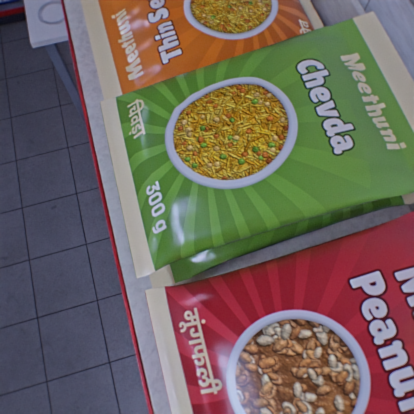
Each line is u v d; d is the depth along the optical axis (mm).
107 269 1927
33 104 2277
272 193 294
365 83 333
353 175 295
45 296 1873
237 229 299
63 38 1330
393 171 301
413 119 319
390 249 271
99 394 1720
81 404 1703
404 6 396
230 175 298
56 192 2074
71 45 479
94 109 448
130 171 338
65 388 1726
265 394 245
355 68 339
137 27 445
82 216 2027
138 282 376
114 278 1912
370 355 242
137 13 445
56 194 2070
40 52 2421
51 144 2181
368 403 235
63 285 1894
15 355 1772
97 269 1926
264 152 298
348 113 313
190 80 337
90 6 467
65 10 503
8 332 1808
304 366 246
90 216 2028
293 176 293
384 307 253
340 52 344
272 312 263
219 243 307
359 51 347
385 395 235
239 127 307
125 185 340
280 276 275
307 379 244
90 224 2012
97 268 1928
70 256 1948
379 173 297
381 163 303
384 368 239
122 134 350
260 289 272
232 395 250
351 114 314
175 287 299
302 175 293
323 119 306
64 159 2147
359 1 465
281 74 322
